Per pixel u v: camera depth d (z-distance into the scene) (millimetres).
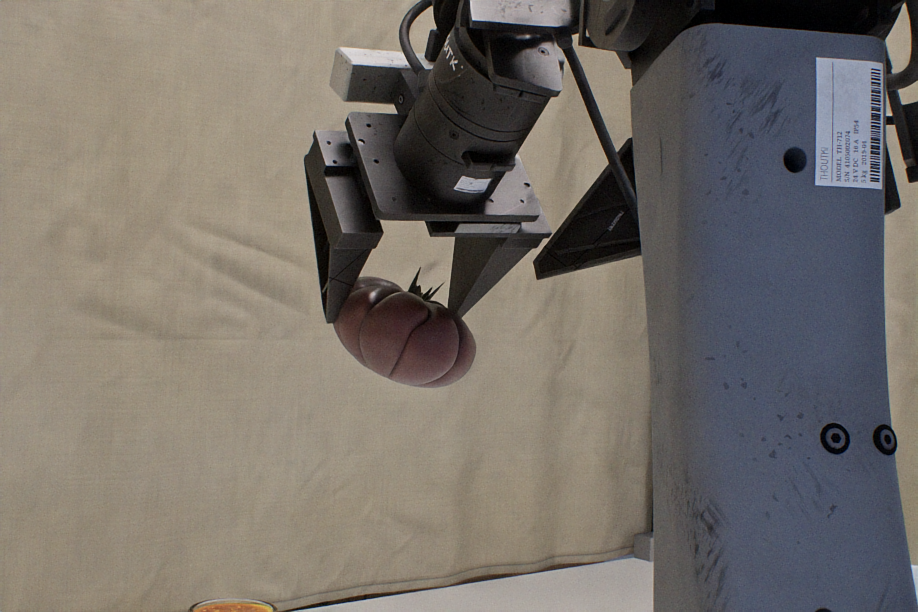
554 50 679
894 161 1360
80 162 1078
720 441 343
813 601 333
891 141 1363
